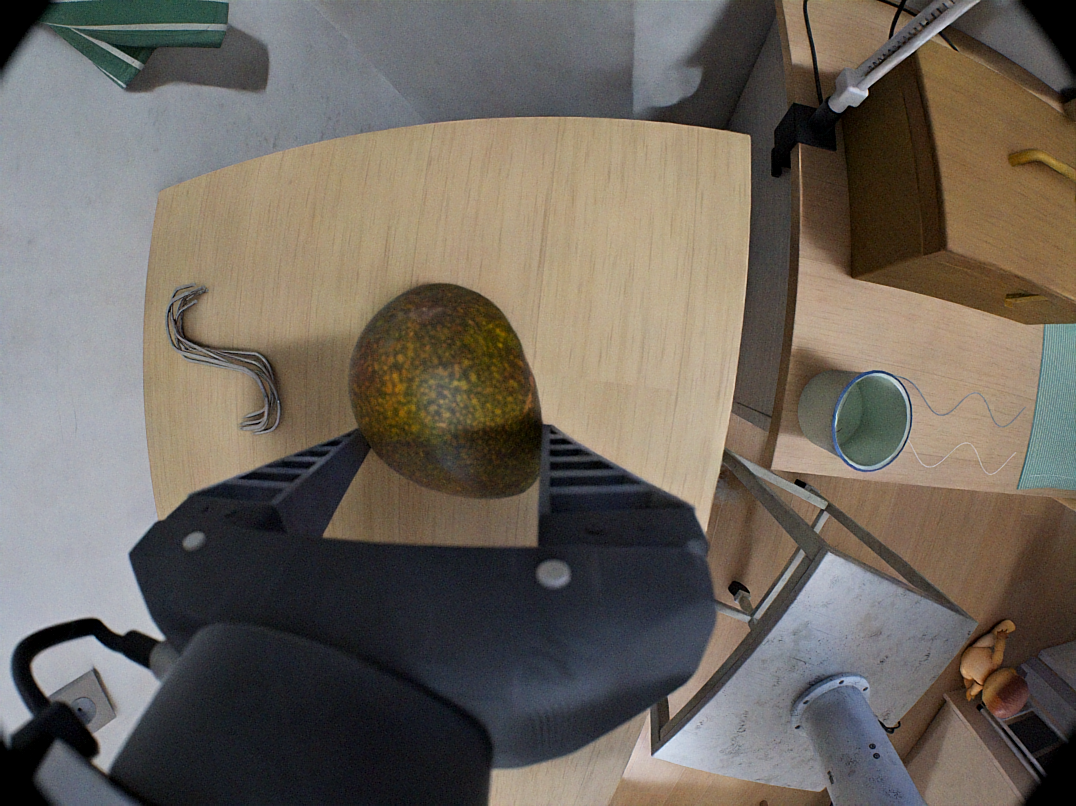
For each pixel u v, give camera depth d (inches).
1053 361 10.31
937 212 7.34
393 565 2.69
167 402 13.17
